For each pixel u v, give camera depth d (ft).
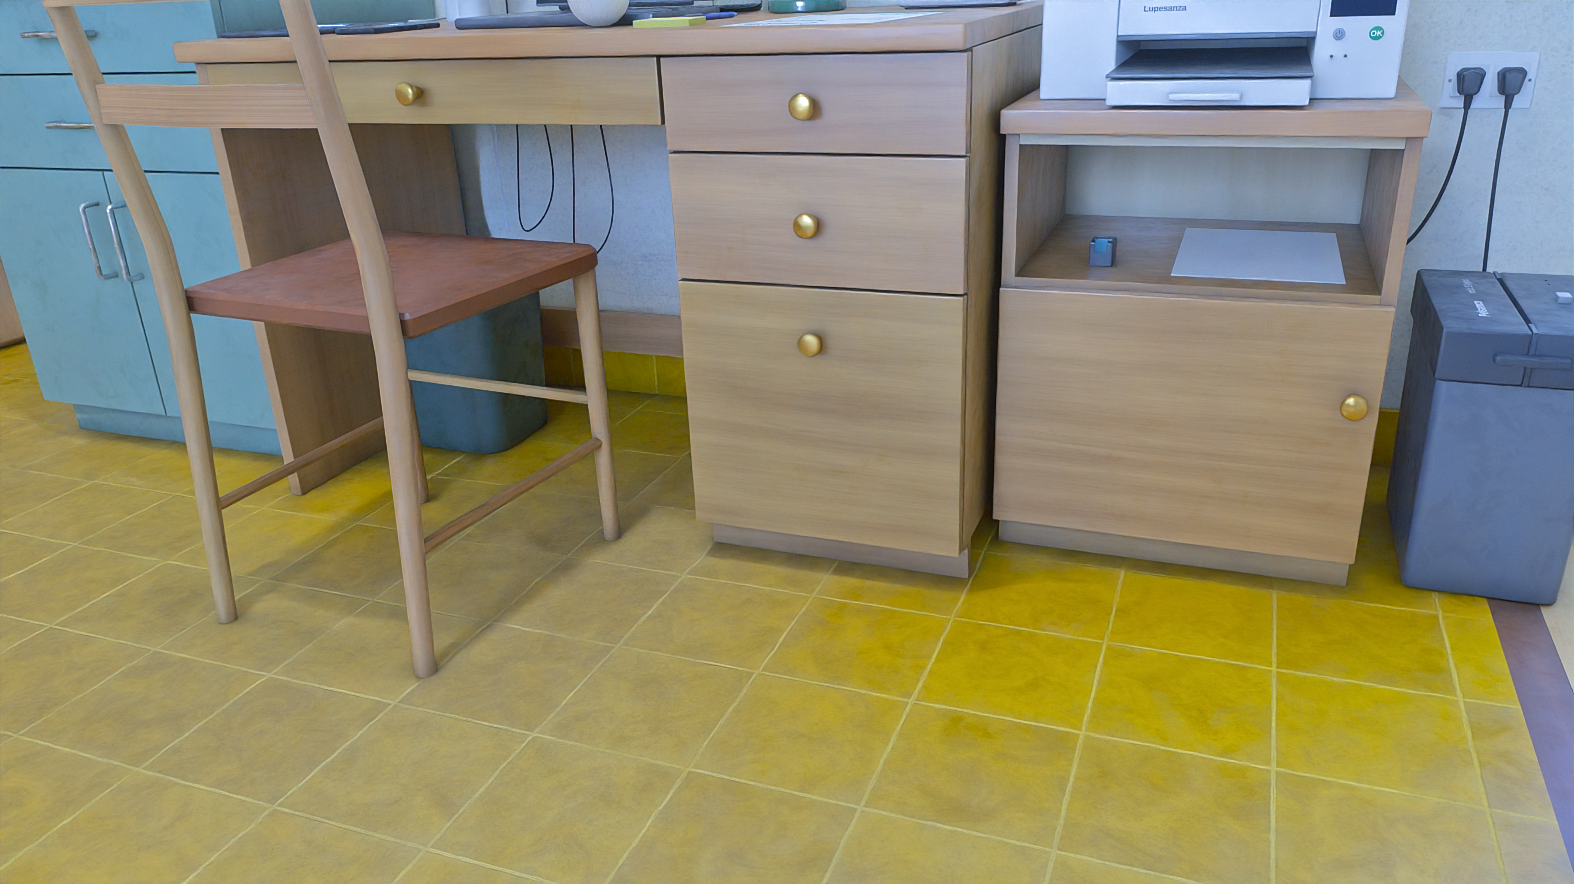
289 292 4.815
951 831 3.842
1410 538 5.091
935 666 4.745
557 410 7.743
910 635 4.972
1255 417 4.887
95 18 6.198
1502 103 5.568
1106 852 3.722
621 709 4.558
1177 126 4.517
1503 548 4.946
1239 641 4.823
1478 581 5.036
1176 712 4.391
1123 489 5.220
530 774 4.208
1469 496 4.915
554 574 5.613
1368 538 5.610
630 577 5.554
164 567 5.853
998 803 3.959
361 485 6.713
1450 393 4.787
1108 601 5.165
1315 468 4.874
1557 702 4.351
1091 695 4.515
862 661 4.801
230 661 5.004
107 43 6.232
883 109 4.550
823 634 5.008
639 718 4.498
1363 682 4.520
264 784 4.218
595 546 5.871
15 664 5.054
